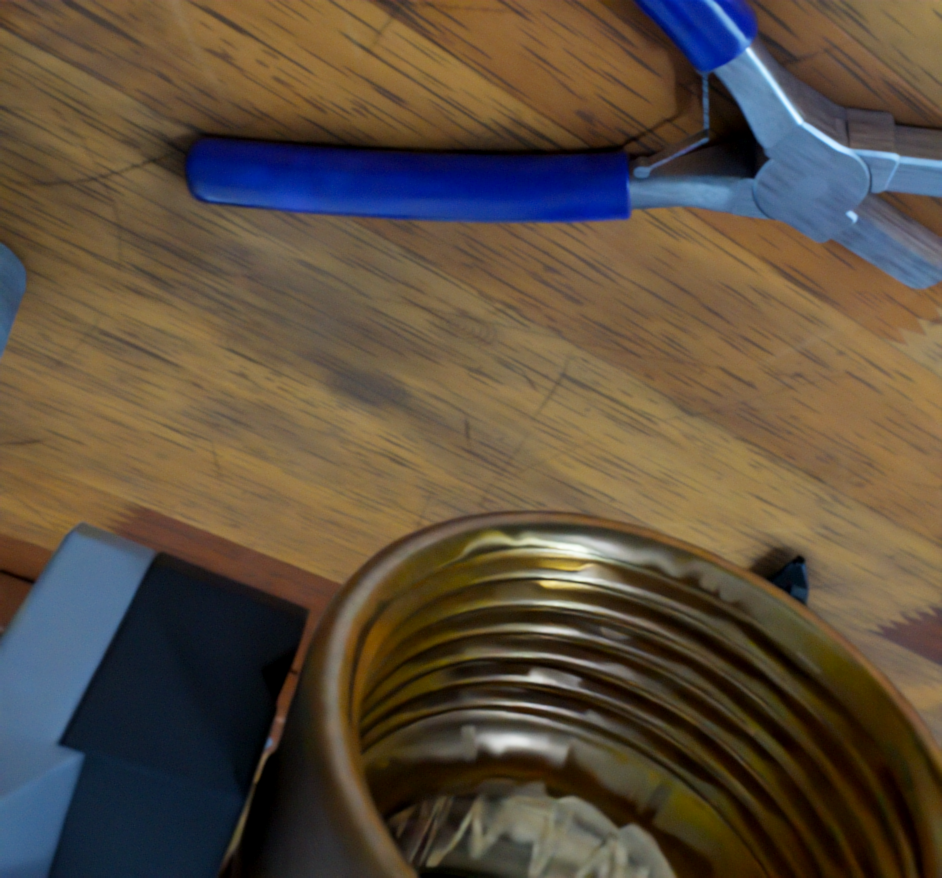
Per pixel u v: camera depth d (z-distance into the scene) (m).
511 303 0.247
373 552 0.337
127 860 0.065
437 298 0.247
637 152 0.212
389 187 0.210
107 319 0.261
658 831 0.085
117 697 0.064
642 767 0.086
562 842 0.093
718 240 0.228
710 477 0.294
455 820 0.093
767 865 0.081
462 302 0.248
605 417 0.277
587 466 0.294
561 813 0.092
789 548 0.319
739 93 0.189
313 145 0.216
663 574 0.079
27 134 0.219
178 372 0.275
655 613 0.082
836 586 0.334
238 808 0.062
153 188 0.227
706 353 0.255
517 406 0.276
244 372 0.273
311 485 0.310
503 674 0.083
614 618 0.081
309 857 0.058
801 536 0.313
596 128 0.208
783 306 0.241
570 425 0.280
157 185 0.227
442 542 0.073
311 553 0.340
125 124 0.215
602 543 0.079
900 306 0.239
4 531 0.343
